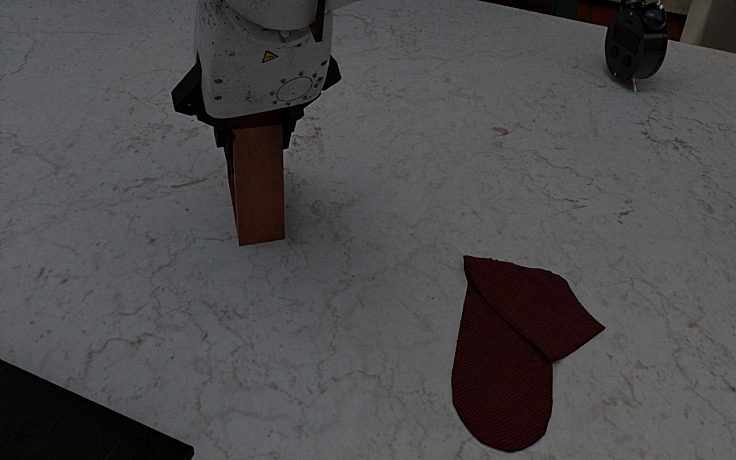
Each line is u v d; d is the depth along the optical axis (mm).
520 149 730
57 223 562
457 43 972
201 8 396
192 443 402
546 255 581
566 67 931
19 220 561
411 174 670
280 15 351
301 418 423
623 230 621
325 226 589
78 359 447
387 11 1060
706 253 602
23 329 464
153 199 601
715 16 2720
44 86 760
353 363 464
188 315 488
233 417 420
